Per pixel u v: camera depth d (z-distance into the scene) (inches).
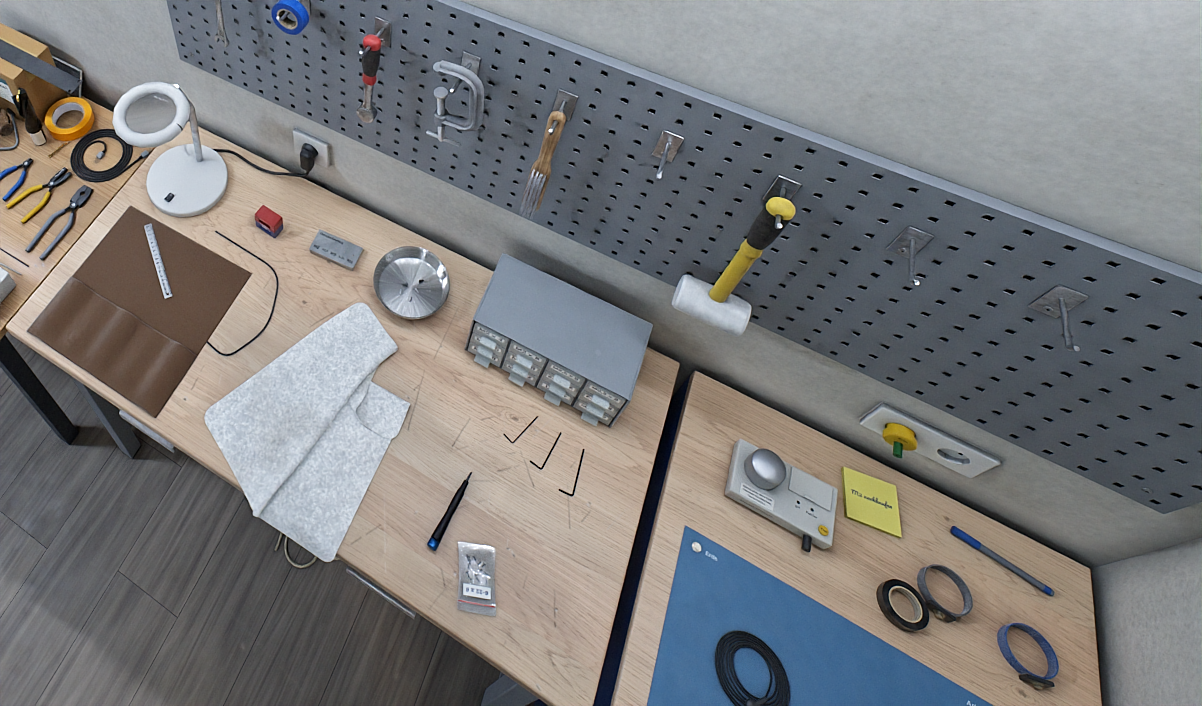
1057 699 46.38
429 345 60.69
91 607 78.96
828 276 45.58
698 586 49.96
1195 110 31.04
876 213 40.96
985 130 35.78
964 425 48.78
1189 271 35.11
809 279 46.52
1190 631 43.53
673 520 52.42
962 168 37.58
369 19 52.02
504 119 51.47
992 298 40.70
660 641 48.20
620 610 53.01
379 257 65.75
